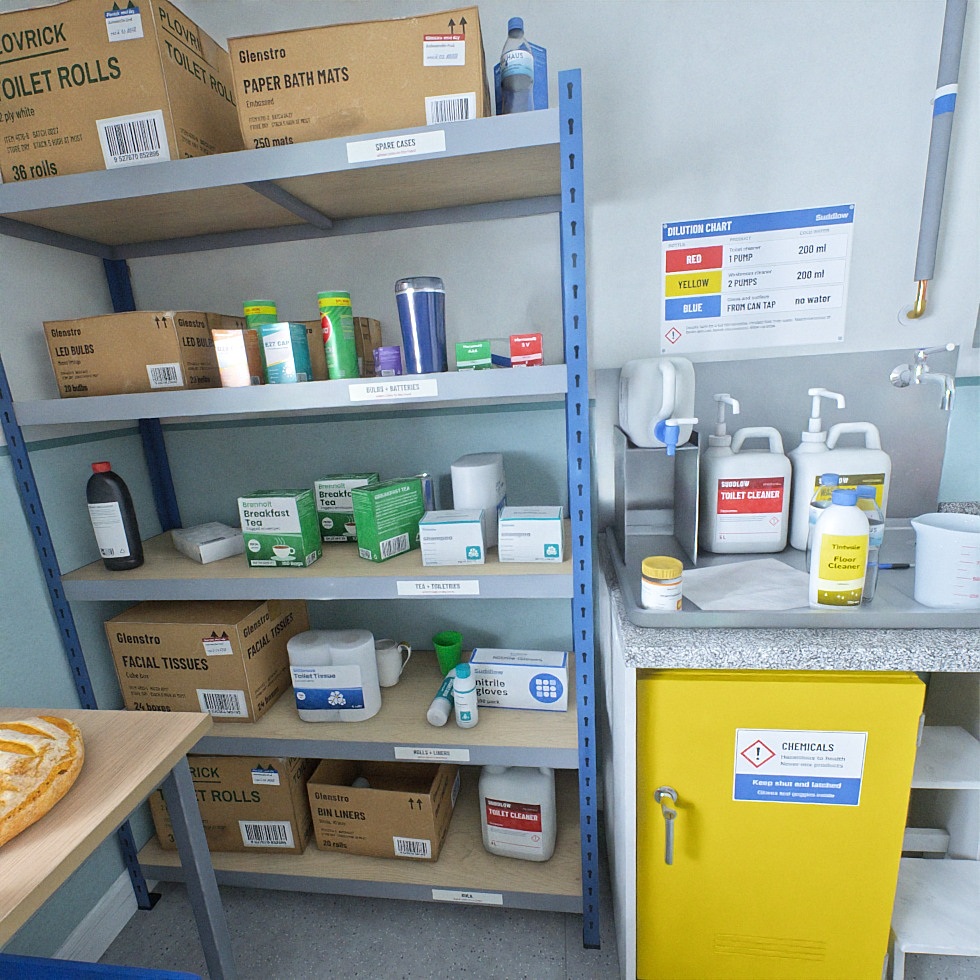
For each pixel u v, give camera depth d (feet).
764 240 3.930
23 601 3.768
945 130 3.496
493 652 4.197
